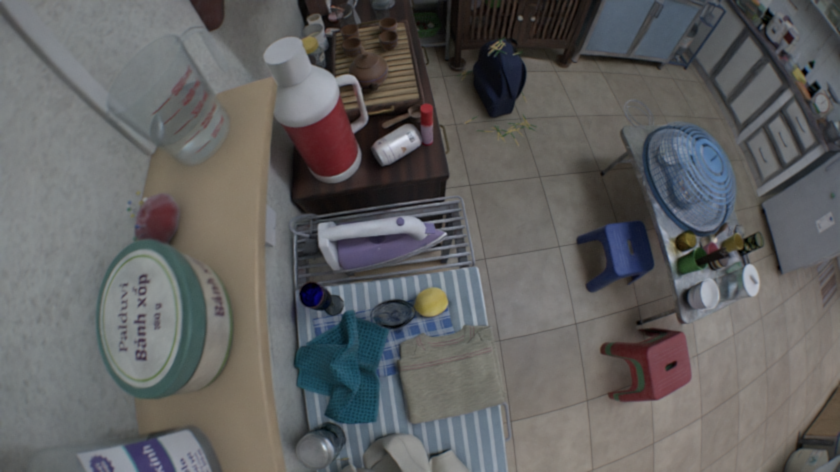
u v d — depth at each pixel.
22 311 0.116
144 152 0.302
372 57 0.788
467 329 0.685
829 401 0.836
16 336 0.104
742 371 1.229
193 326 0.189
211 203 0.287
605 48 1.809
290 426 0.578
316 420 0.634
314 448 0.502
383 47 0.891
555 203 1.648
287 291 0.729
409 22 1.016
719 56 1.663
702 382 1.259
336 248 0.716
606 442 1.230
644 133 1.250
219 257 0.269
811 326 1.196
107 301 0.193
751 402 1.141
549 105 1.859
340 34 0.956
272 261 0.672
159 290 0.195
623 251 1.289
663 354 1.035
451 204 0.817
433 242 0.760
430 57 2.021
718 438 1.113
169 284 0.197
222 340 0.226
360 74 0.797
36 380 0.112
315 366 0.651
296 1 0.975
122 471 0.107
